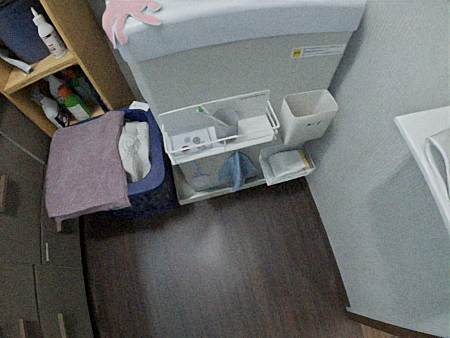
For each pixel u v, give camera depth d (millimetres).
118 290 970
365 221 686
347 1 363
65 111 899
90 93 878
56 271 751
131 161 743
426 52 320
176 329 901
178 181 1183
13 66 616
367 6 418
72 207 678
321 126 651
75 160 724
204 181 950
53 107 802
